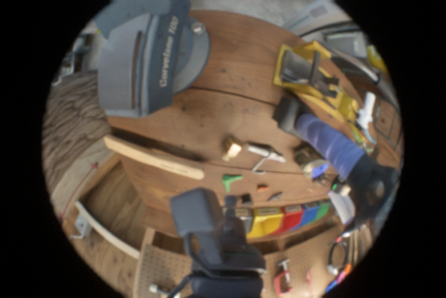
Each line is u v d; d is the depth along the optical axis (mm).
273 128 173
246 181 245
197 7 430
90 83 98
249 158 207
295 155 188
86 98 98
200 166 181
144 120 166
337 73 99
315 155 182
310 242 283
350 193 181
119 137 167
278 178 242
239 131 177
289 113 121
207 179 243
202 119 167
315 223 380
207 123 171
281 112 137
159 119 166
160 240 320
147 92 67
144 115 75
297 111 114
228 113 162
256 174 232
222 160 211
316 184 274
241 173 230
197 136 184
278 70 116
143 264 146
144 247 217
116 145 152
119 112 67
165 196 301
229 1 388
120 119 162
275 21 491
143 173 246
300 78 97
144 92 65
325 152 69
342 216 188
